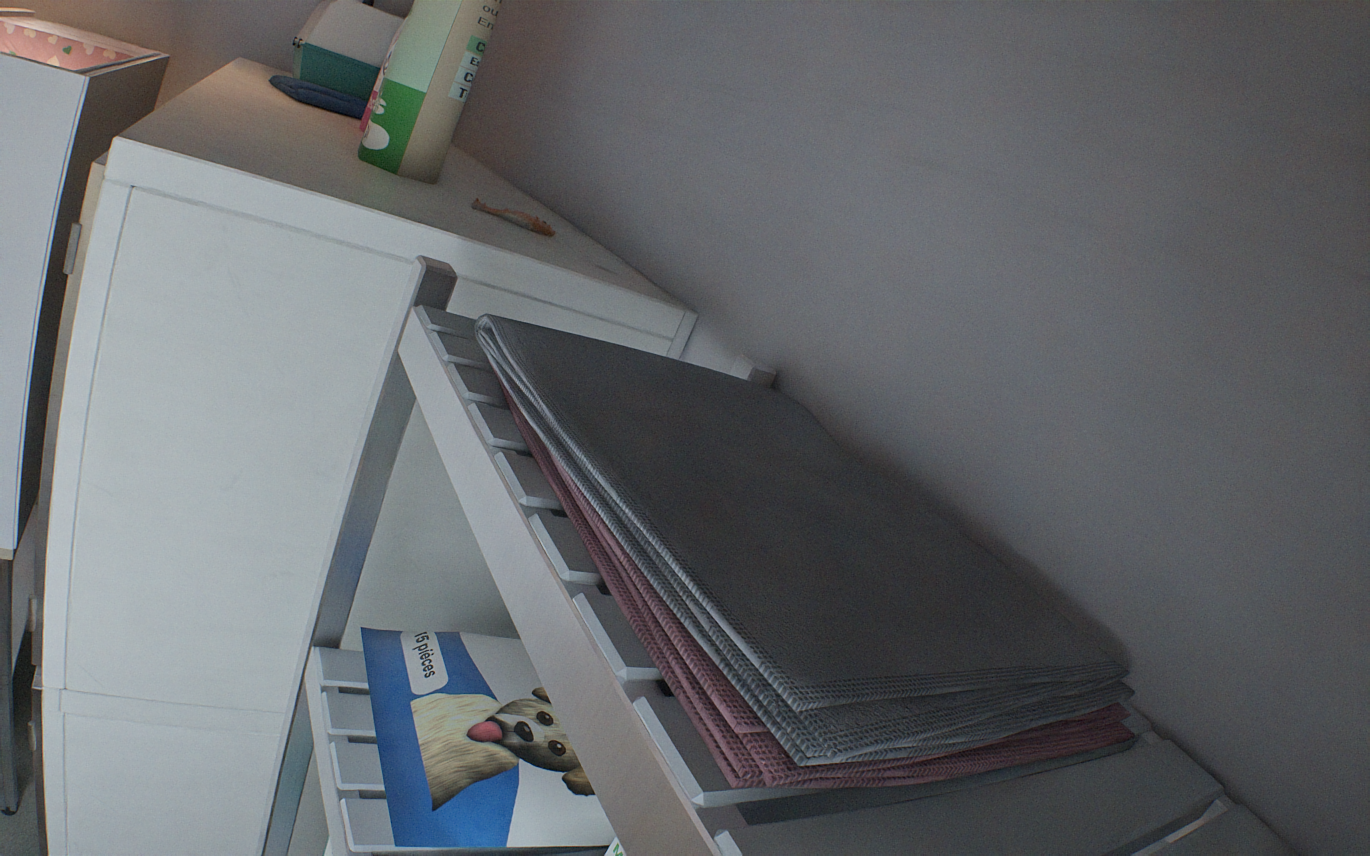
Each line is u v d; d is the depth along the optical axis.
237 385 0.768
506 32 1.967
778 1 0.955
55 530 0.740
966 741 0.299
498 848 0.603
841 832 0.247
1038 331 0.580
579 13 1.544
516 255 0.838
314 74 1.949
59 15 2.214
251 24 2.536
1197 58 0.486
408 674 0.667
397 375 0.651
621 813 0.267
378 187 0.895
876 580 0.400
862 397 0.725
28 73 0.993
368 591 0.943
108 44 1.820
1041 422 0.565
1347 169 0.389
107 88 1.217
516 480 0.403
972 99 0.669
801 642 0.306
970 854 0.258
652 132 1.166
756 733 0.269
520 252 0.854
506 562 0.384
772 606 0.326
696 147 1.053
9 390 1.184
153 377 0.725
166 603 0.834
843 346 0.758
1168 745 0.413
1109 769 0.358
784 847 0.231
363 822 0.564
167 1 2.367
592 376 0.527
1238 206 0.454
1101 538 0.506
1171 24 0.506
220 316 0.731
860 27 0.814
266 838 0.819
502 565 0.387
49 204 1.096
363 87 2.025
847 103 0.812
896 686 0.302
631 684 0.290
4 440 1.213
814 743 0.255
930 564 0.460
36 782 0.884
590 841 0.583
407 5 2.741
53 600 0.769
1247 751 0.389
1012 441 0.583
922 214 0.700
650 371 0.574
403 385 0.657
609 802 0.274
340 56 1.951
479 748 0.589
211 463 0.790
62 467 0.718
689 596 0.318
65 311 0.685
